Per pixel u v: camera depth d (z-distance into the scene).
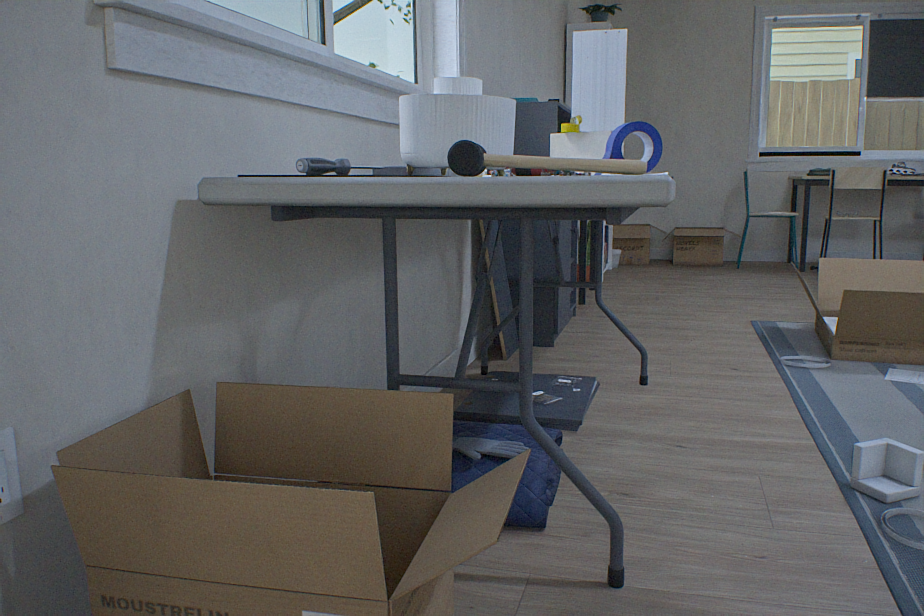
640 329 3.689
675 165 6.764
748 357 3.102
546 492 1.646
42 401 0.965
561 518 1.636
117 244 1.090
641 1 6.609
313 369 1.702
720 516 1.645
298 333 1.627
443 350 2.684
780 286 5.134
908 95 6.223
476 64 2.983
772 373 2.846
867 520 1.602
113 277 1.084
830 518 1.629
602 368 2.927
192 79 1.218
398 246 2.200
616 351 3.217
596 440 2.120
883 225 6.414
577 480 1.344
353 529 0.797
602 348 3.275
